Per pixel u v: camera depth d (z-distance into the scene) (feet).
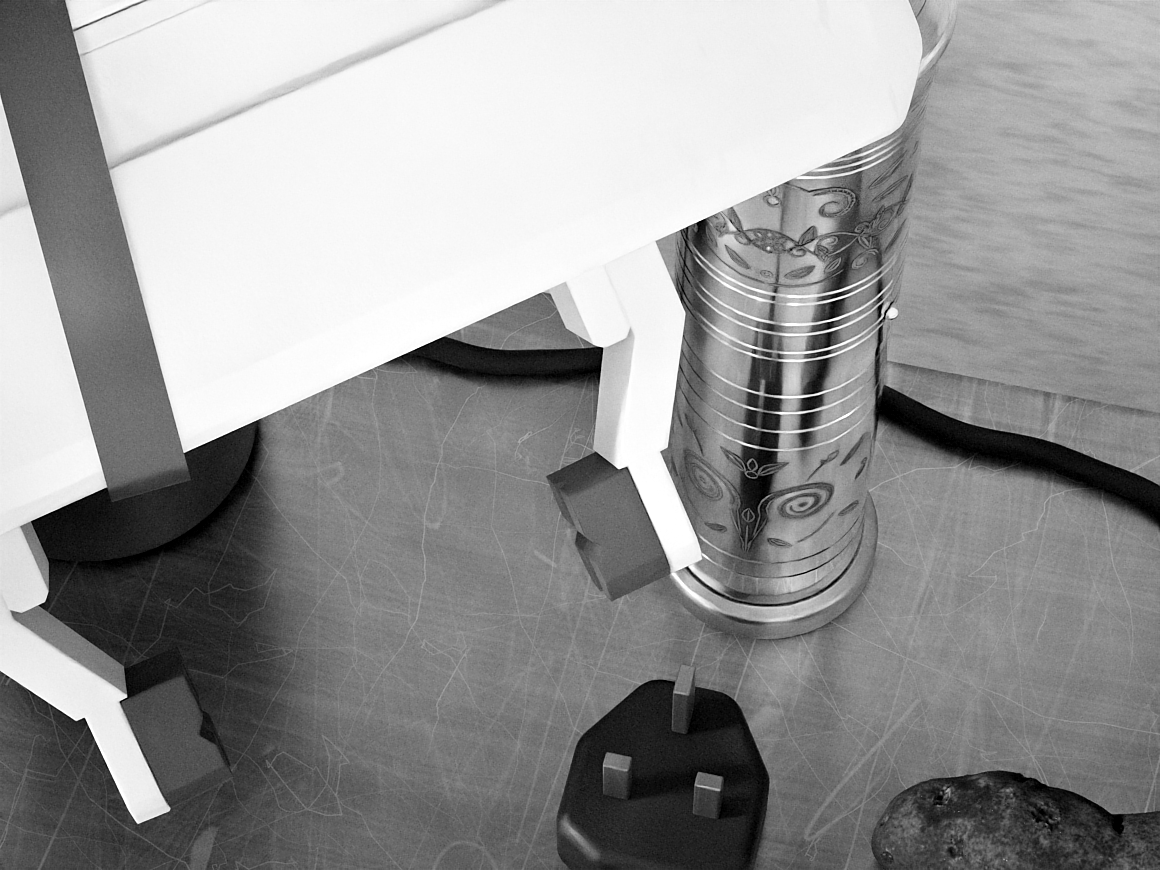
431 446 2.415
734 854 2.095
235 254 1.186
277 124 1.192
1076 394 2.873
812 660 2.291
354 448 2.411
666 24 1.234
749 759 2.148
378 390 2.451
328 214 1.196
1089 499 2.401
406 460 2.405
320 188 1.195
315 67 1.204
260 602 2.308
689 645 2.297
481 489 2.388
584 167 1.223
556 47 1.222
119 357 1.161
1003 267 2.730
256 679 2.262
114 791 2.191
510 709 2.253
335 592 2.317
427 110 1.207
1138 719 2.264
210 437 1.190
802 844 2.184
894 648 2.301
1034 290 2.748
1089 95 2.501
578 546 1.301
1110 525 2.385
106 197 1.145
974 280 2.757
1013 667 2.293
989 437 2.414
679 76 1.235
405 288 1.203
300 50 1.203
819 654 2.295
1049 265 2.711
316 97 1.196
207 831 2.172
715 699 2.180
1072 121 2.534
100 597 2.305
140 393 1.167
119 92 1.183
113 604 2.302
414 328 1.207
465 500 2.381
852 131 1.256
